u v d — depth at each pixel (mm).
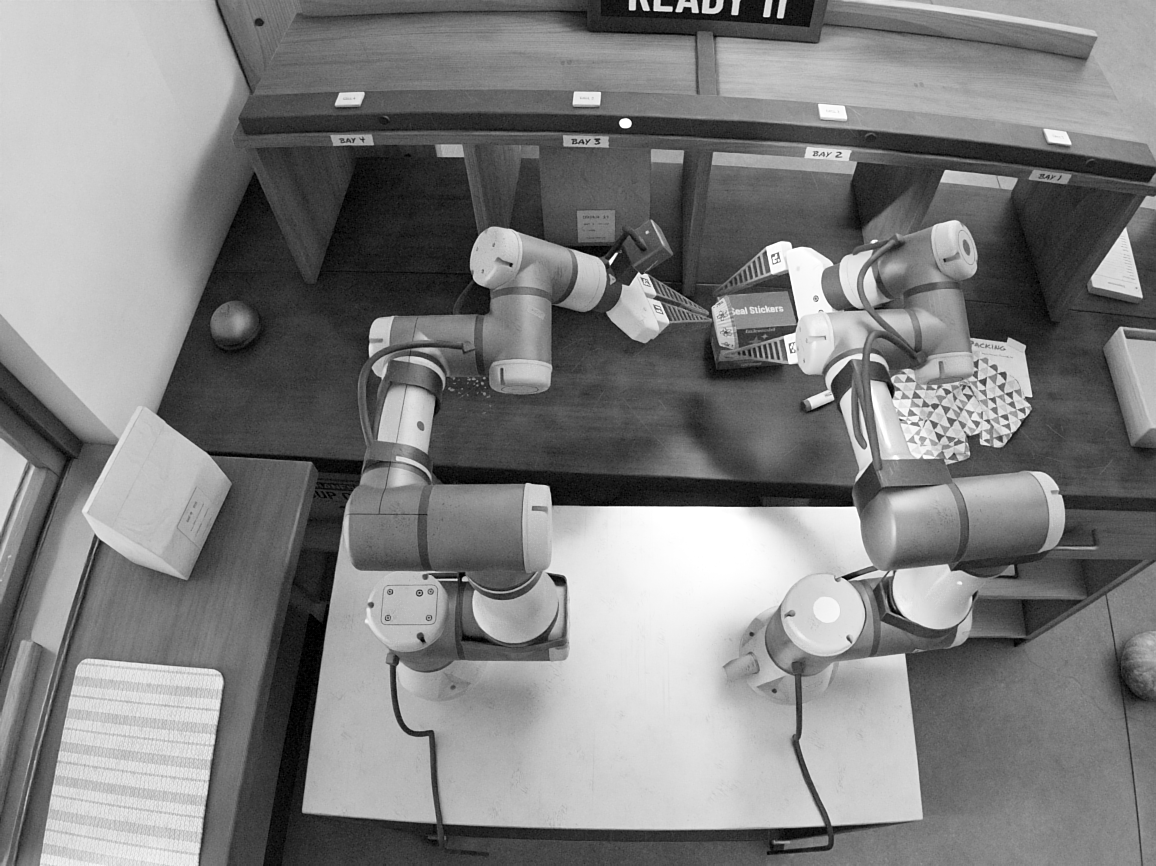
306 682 1834
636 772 948
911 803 915
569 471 1120
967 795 1705
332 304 1278
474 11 1147
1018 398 1158
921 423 1143
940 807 1696
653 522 1112
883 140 963
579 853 1680
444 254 1324
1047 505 644
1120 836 1625
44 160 873
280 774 1677
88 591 1007
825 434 1140
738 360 1181
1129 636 1869
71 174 930
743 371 1196
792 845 1673
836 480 1103
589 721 980
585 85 1045
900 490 660
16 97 804
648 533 1104
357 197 1400
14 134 812
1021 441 1127
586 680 1006
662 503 1421
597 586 1068
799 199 1374
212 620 988
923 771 1739
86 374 1005
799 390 1178
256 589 1009
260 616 991
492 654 859
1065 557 1293
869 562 1074
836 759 947
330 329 1253
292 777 1743
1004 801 1691
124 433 904
